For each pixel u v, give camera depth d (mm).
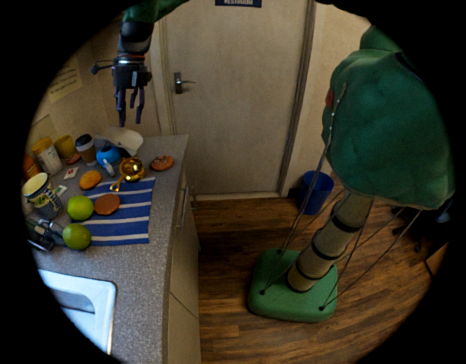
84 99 794
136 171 533
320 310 862
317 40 869
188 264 789
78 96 736
